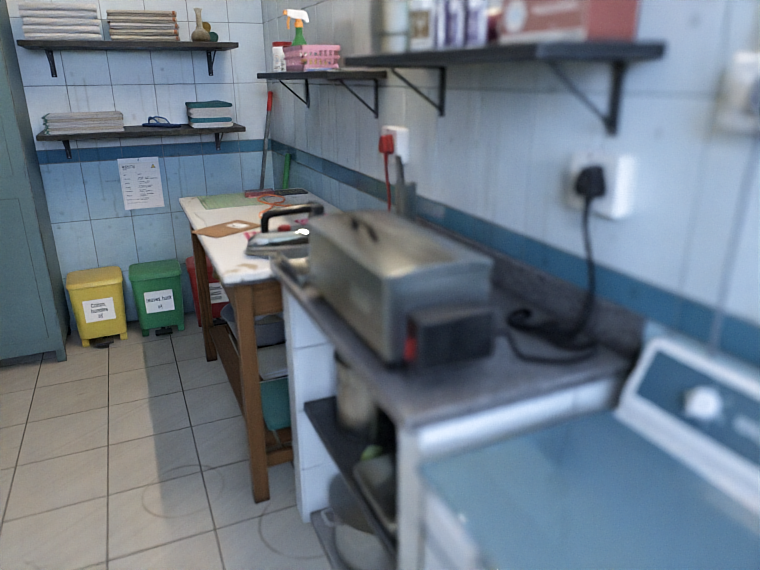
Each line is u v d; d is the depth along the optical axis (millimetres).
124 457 2129
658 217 950
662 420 859
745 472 746
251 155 3306
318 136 2514
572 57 825
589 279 1061
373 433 1465
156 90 3013
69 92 2861
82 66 2851
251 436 1806
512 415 947
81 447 2189
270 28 2986
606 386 1020
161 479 2011
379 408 1439
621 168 964
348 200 2284
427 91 1588
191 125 2850
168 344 3028
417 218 1705
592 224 1089
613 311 1041
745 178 756
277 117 3110
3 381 2673
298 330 1594
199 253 2659
